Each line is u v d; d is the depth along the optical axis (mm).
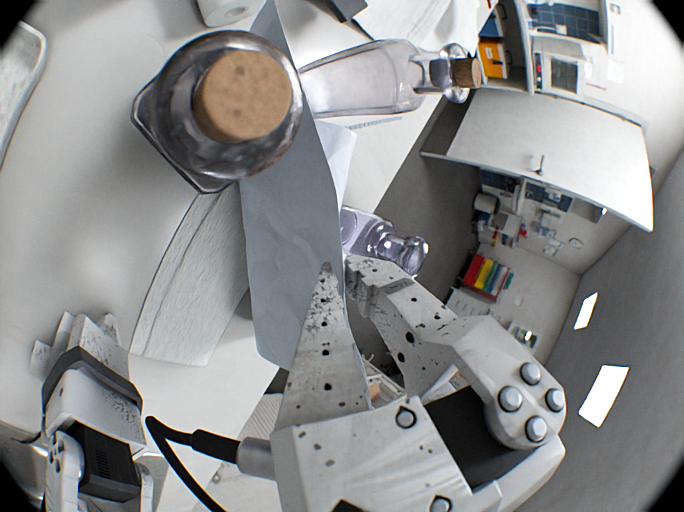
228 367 223
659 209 768
